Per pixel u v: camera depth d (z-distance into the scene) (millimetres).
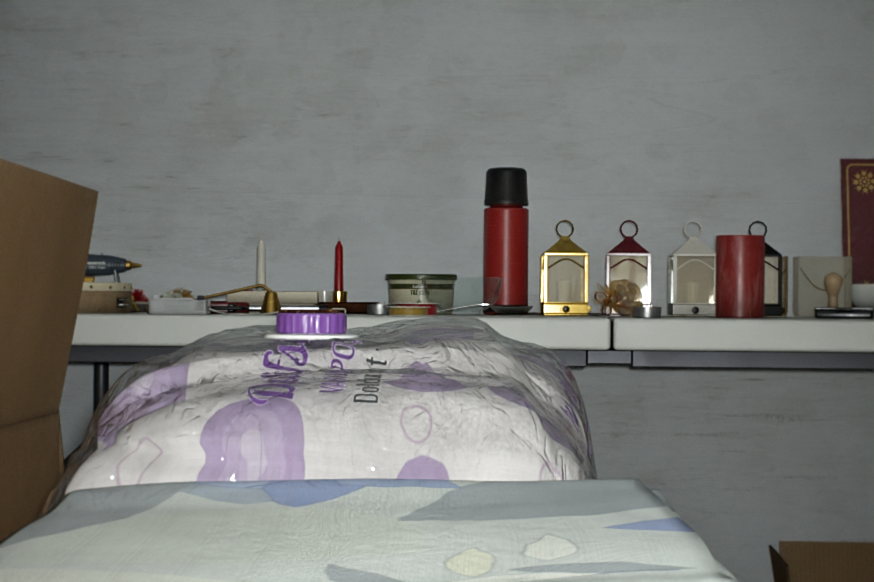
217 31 3343
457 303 3327
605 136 3319
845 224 3270
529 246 3323
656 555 781
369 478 1028
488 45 3327
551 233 3322
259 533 874
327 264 3335
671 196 3315
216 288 3341
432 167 3329
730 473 3309
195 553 822
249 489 1006
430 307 2626
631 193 3317
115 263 3041
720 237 2733
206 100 3343
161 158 3346
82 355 2637
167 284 3344
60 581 759
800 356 2603
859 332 2538
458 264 3327
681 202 3314
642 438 3315
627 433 3316
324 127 3336
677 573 739
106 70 3349
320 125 3336
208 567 785
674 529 851
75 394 3349
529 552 805
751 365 2606
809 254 3306
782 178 3309
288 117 3338
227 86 3342
